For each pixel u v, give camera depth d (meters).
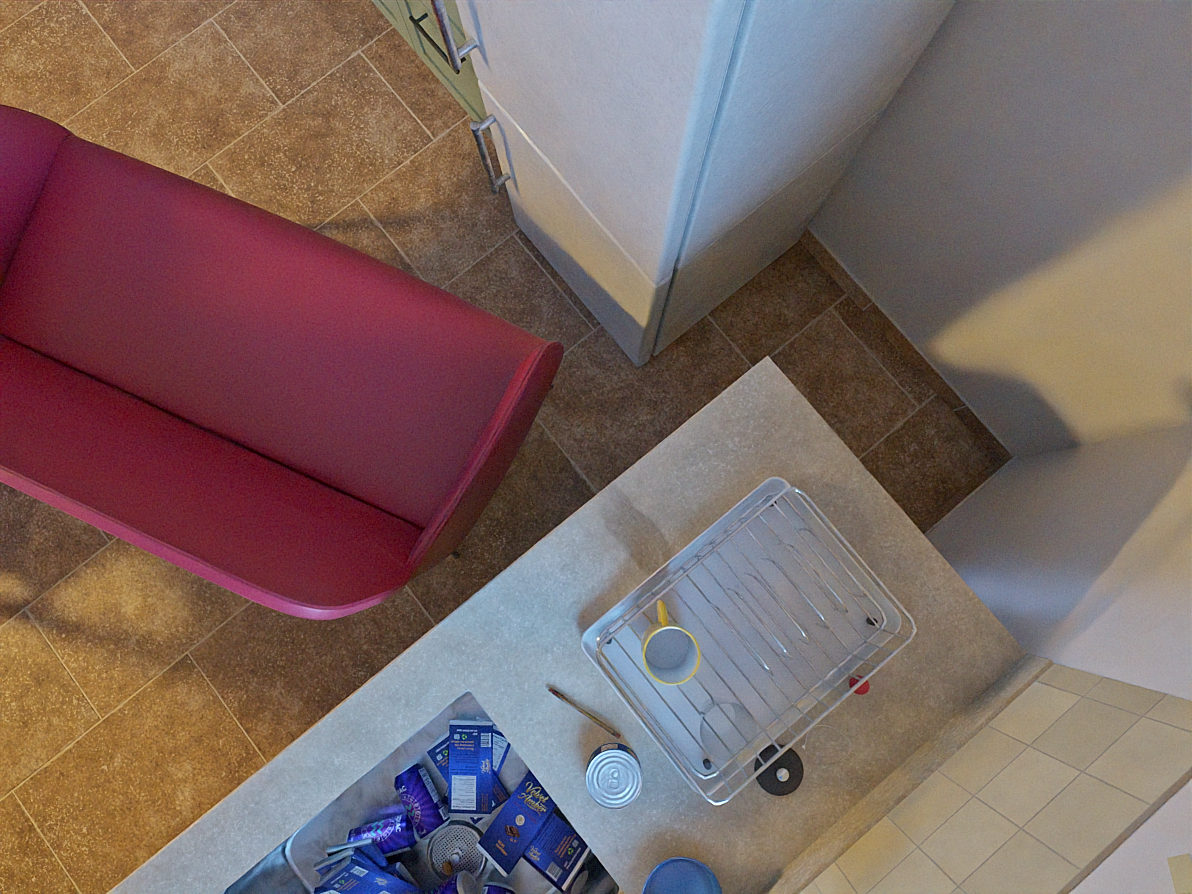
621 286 1.556
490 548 1.985
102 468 1.077
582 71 0.969
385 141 2.148
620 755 1.006
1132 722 0.799
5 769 1.913
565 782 1.037
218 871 1.024
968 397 1.933
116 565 1.984
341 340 1.501
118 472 1.085
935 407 2.031
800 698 1.028
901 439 2.019
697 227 1.200
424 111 2.160
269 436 1.487
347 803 1.249
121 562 1.985
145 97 2.171
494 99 1.416
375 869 1.142
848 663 1.051
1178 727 0.748
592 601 1.071
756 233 1.569
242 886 1.108
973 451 2.013
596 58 0.907
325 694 1.935
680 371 2.049
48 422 1.146
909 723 1.046
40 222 1.546
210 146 2.149
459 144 2.145
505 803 1.231
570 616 1.069
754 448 1.101
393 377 1.491
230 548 1.013
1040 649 1.067
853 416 2.029
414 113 2.160
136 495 1.045
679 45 0.729
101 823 1.894
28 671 1.947
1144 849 0.664
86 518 0.979
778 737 1.044
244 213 1.545
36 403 1.201
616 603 1.071
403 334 1.500
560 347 1.481
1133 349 1.356
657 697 1.049
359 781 1.254
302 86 2.173
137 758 1.915
